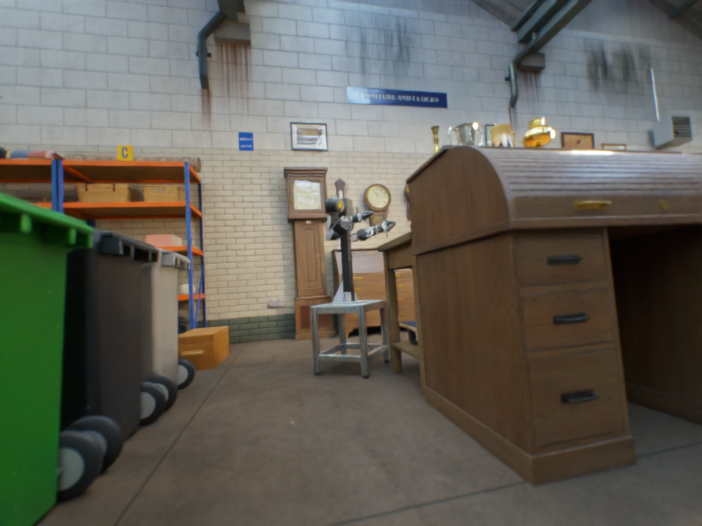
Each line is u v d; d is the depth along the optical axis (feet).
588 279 3.297
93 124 12.281
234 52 13.572
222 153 13.185
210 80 13.297
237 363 9.068
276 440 4.252
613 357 3.297
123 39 12.718
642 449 3.479
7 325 2.620
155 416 5.056
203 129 13.096
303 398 5.811
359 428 4.445
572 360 3.193
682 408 4.083
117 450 3.717
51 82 12.088
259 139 13.532
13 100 11.793
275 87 13.835
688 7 18.368
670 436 3.704
